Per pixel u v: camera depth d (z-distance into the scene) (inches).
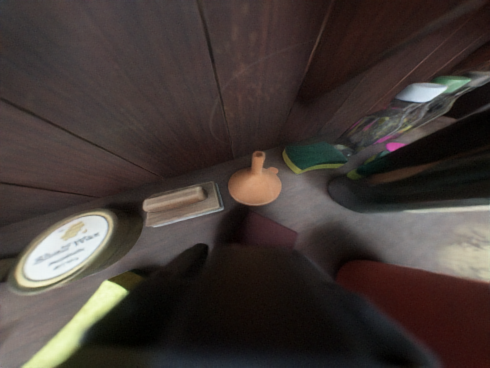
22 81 2.38
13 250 4.98
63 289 4.11
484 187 2.26
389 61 5.69
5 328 3.56
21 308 3.83
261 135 7.08
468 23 5.46
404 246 4.61
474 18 5.34
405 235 4.86
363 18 2.83
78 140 3.68
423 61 6.69
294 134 8.53
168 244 4.94
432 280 2.31
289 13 2.96
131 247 4.85
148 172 6.22
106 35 2.28
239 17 2.71
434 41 5.65
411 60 6.23
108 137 3.93
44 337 3.43
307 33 3.46
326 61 3.86
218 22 2.66
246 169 6.19
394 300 2.33
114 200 6.48
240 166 7.94
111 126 3.68
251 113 5.31
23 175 3.98
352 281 3.36
